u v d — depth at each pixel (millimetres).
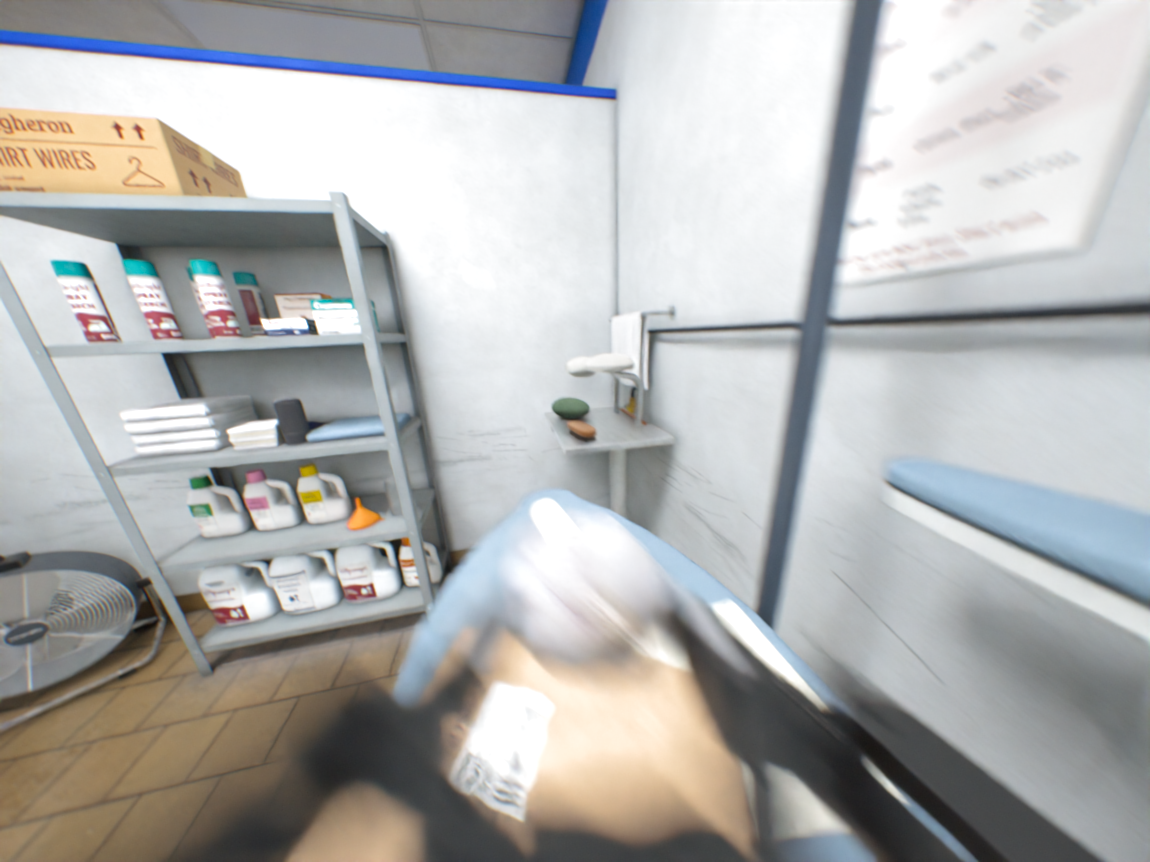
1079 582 210
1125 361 303
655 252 1169
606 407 1602
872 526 538
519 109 1310
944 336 425
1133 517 224
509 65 1977
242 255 1262
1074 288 325
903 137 442
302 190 1244
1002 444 385
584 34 1670
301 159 1218
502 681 307
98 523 1419
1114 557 194
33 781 983
